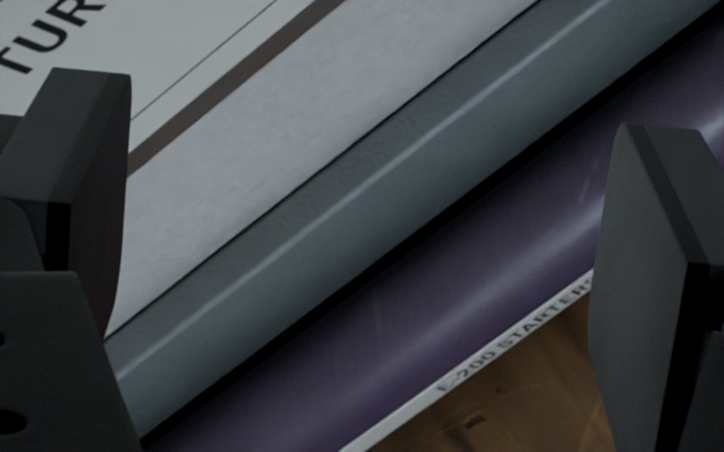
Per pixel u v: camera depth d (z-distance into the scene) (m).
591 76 0.510
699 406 0.092
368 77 0.482
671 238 0.135
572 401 0.534
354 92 0.485
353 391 0.527
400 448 0.557
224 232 0.515
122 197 0.163
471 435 0.547
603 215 0.167
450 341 0.519
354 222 0.515
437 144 0.500
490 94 0.490
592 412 0.530
